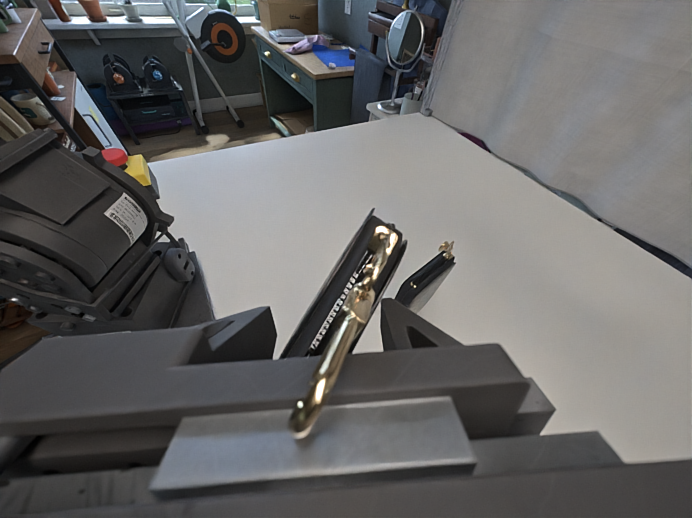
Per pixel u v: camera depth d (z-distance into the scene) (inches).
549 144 22.36
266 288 14.24
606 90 18.05
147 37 78.05
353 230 17.66
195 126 86.28
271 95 87.35
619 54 17.15
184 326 11.52
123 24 70.23
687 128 15.73
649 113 17.19
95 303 7.57
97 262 6.77
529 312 14.64
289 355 3.11
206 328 2.82
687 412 11.94
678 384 12.73
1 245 5.57
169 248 11.18
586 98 19.28
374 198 20.07
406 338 3.00
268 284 14.41
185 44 74.87
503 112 24.61
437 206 20.07
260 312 3.33
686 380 12.89
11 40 37.18
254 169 21.20
